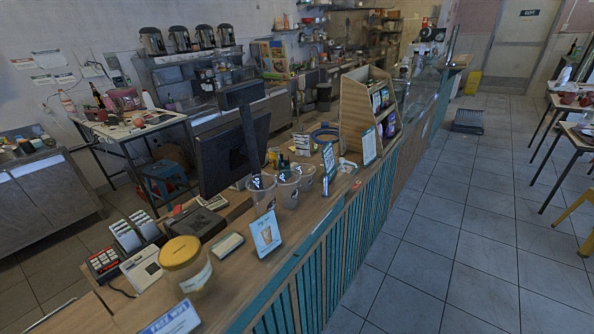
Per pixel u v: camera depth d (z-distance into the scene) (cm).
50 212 211.8
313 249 95.7
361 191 130.2
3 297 181.9
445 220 225.9
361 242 162.5
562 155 313.3
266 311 78.5
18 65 214.0
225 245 71.4
